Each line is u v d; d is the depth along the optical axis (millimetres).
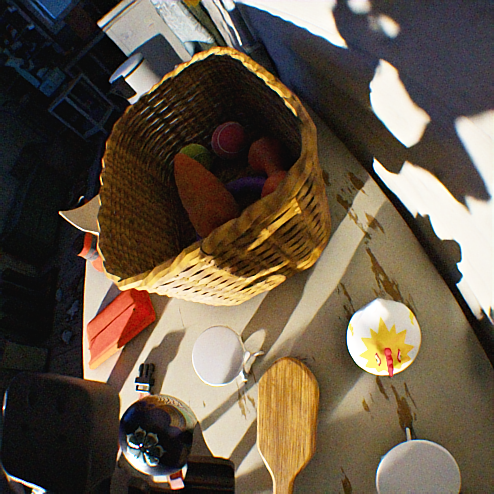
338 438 222
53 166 2413
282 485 198
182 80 400
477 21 75
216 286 265
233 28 752
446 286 233
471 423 169
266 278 298
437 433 181
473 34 80
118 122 398
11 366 1303
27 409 81
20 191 2198
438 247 243
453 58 100
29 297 1812
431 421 188
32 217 1998
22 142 2565
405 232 278
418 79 135
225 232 184
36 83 2130
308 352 277
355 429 219
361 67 204
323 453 221
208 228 327
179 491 114
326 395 248
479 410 171
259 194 400
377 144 272
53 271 2012
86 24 2243
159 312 404
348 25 171
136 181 394
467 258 186
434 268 247
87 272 558
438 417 187
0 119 2340
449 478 124
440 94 124
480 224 146
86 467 72
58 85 2192
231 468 126
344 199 335
